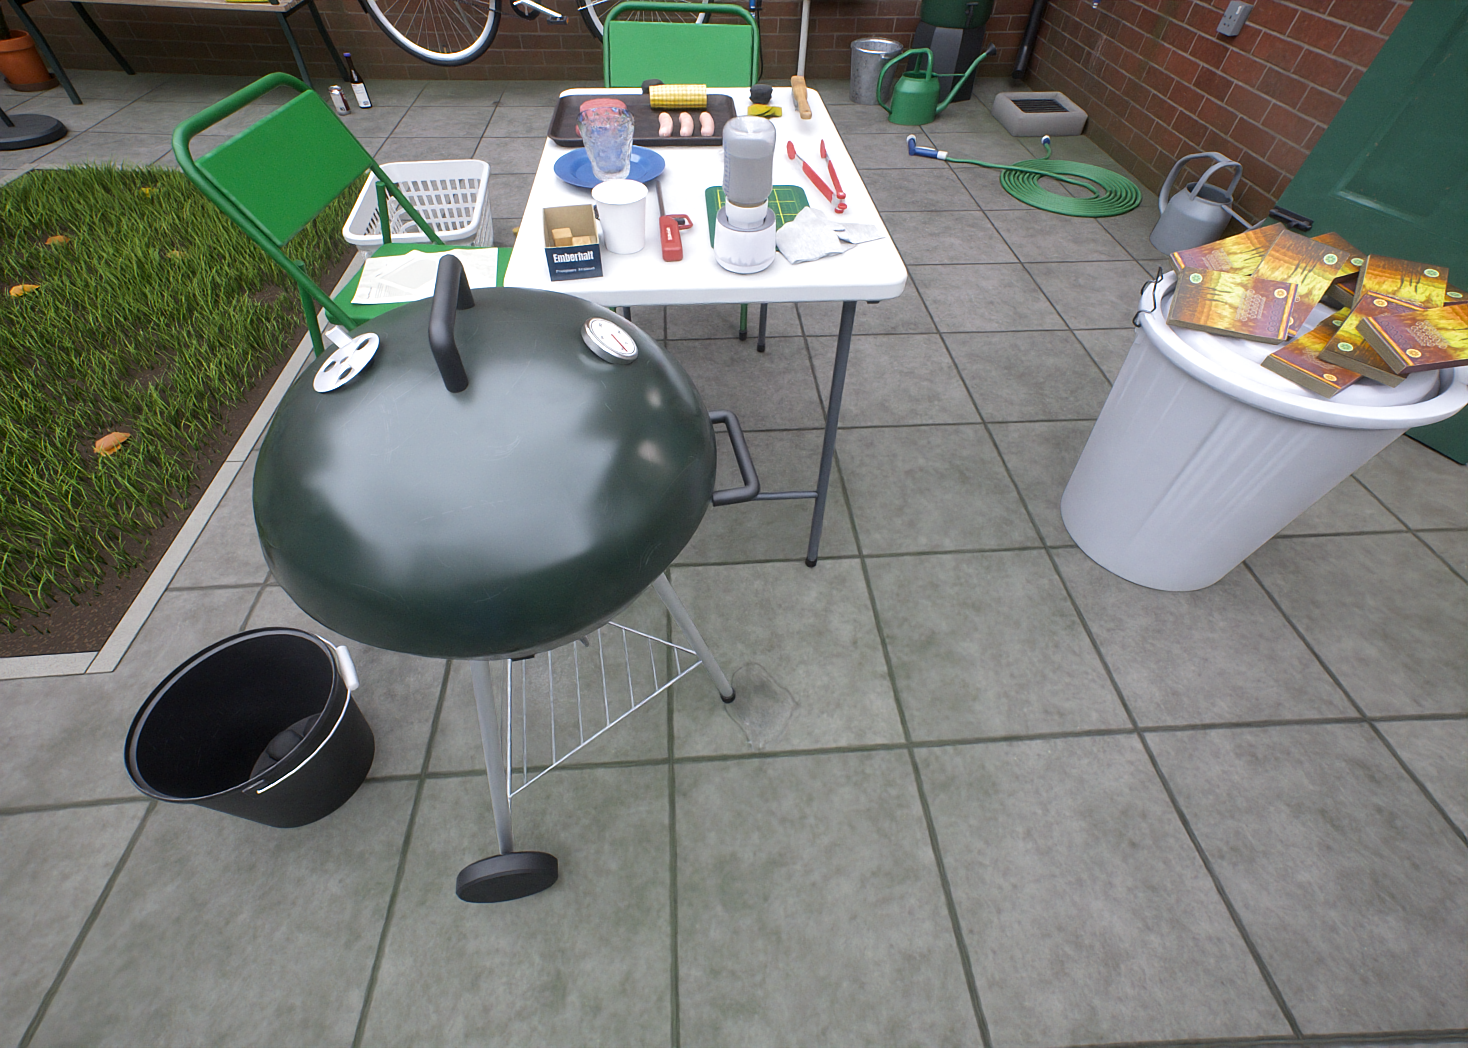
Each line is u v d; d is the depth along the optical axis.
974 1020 0.963
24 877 1.075
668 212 1.088
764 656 1.352
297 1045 0.937
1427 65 1.611
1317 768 1.219
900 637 1.386
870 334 2.133
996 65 3.942
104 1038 0.945
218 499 1.607
